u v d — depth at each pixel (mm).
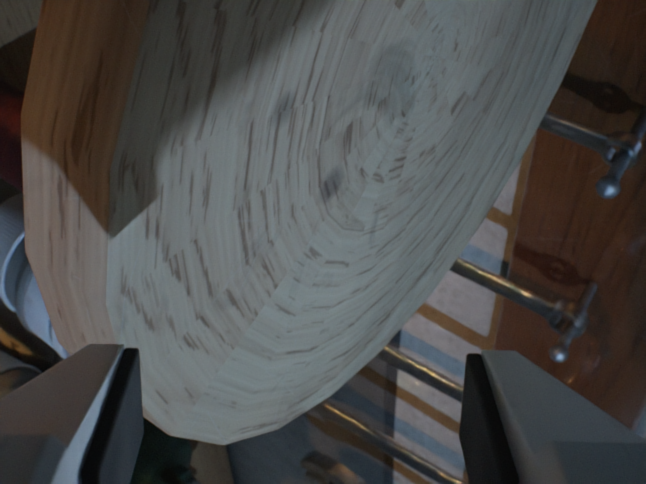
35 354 680
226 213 184
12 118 560
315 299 239
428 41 222
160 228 168
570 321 528
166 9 143
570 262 545
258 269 206
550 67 305
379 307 281
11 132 556
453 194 287
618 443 98
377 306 279
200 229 179
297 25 174
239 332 213
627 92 445
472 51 247
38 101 155
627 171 475
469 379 130
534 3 267
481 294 649
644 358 561
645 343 552
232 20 157
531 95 303
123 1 142
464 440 134
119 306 170
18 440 95
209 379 212
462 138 271
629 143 422
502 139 300
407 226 268
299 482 1120
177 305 186
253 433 247
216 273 192
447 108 251
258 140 181
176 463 872
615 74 442
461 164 280
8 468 92
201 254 184
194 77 156
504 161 313
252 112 175
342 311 258
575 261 542
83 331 181
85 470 108
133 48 143
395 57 212
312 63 184
